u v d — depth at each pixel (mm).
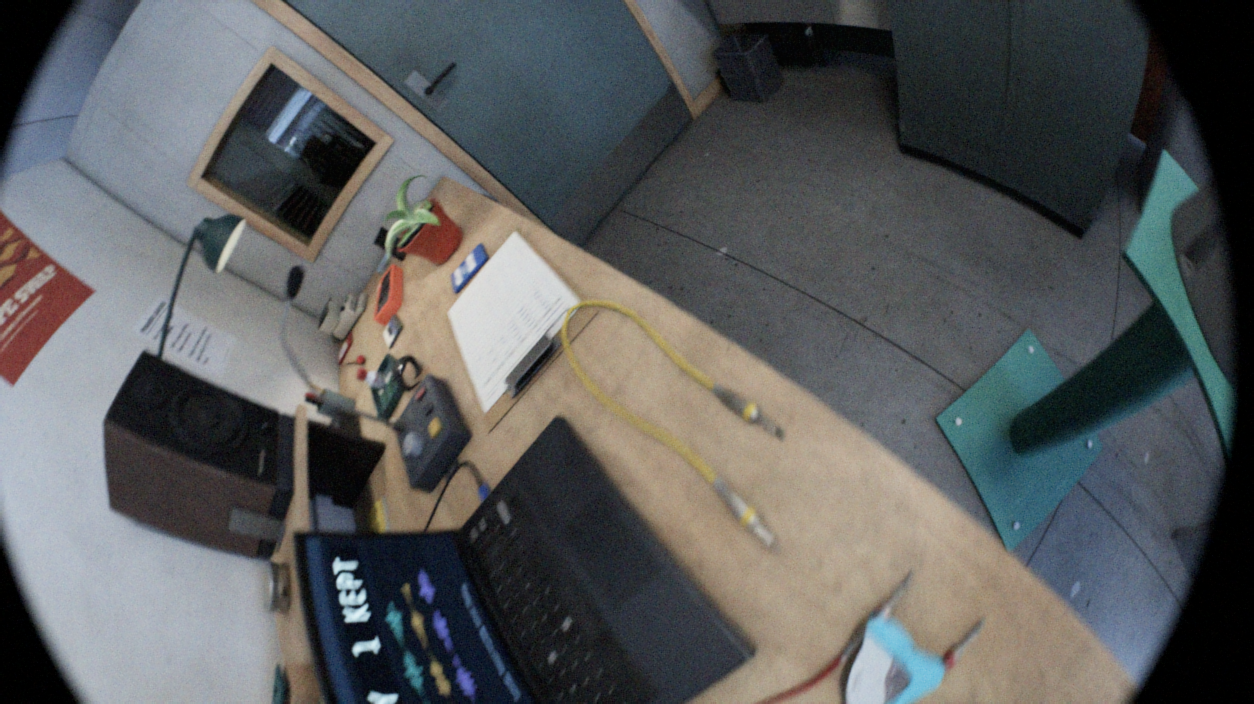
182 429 267
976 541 163
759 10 1223
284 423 462
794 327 1065
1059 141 380
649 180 1727
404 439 548
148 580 169
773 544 253
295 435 462
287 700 176
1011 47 329
